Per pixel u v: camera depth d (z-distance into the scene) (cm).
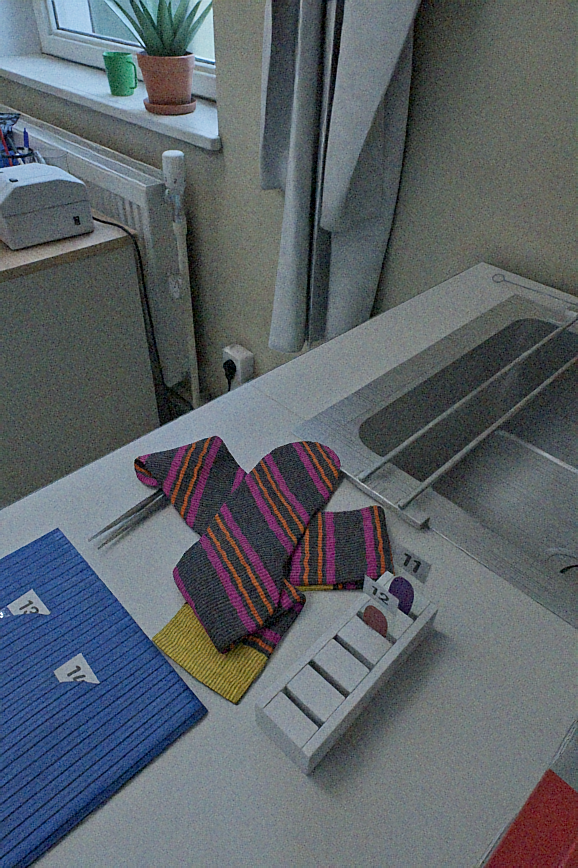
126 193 132.6
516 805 32.5
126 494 49.6
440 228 93.3
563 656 39.5
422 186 92.3
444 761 34.1
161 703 35.8
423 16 80.4
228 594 40.4
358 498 50.2
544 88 73.6
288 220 97.1
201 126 126.3
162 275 141.1
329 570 43.3
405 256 100.7
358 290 104.7
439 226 93.3
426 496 50.4
